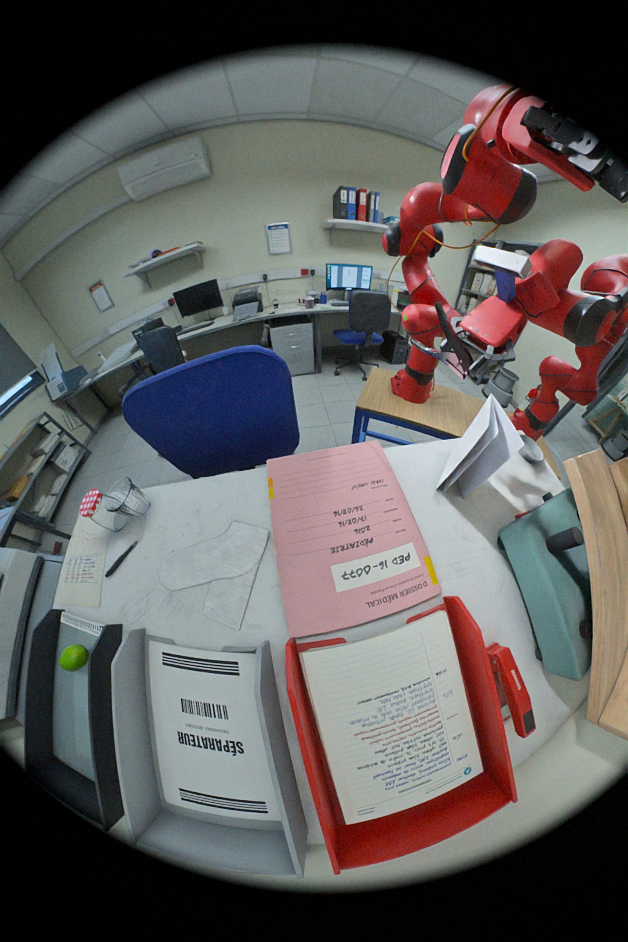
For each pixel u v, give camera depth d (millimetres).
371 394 748
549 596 144
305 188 722
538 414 495
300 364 1862
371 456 376
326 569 258
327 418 1557
